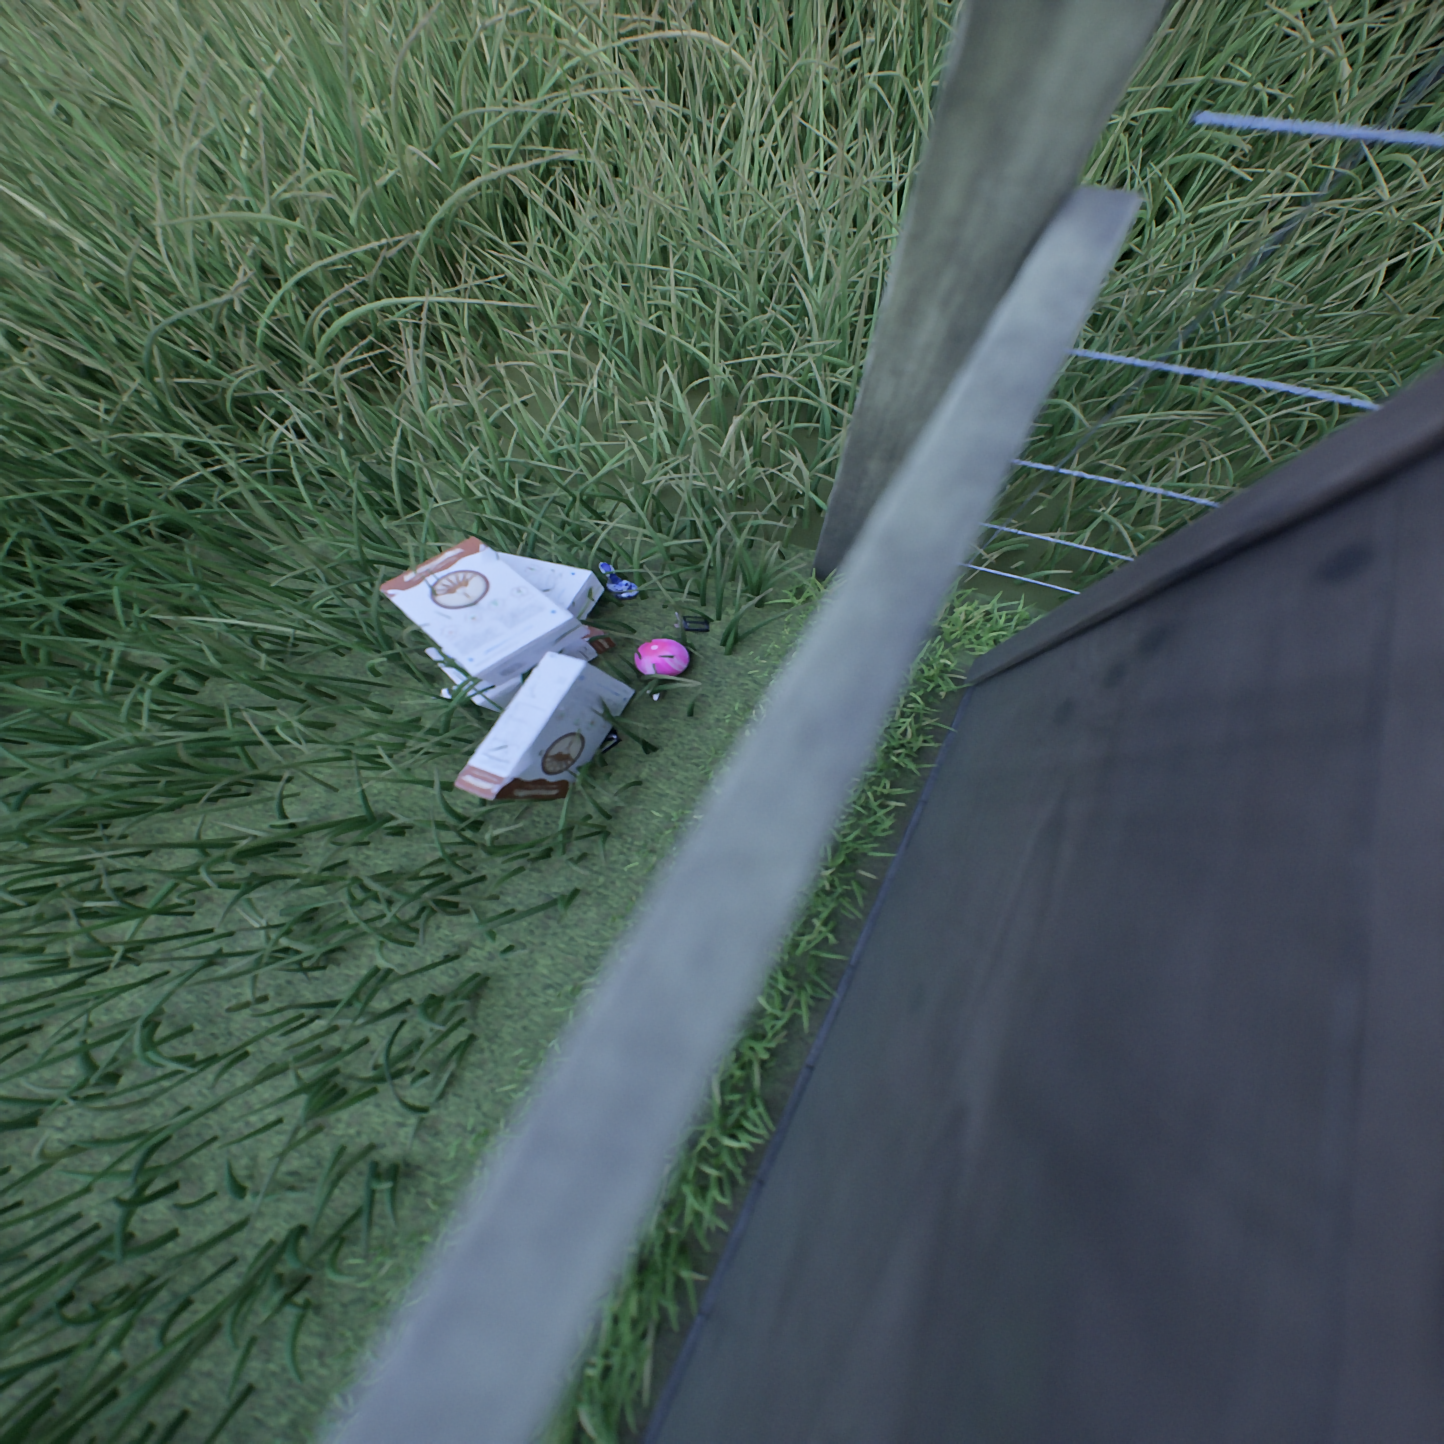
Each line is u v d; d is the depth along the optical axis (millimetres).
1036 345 190
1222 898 166
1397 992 115
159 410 623
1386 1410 88
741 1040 429
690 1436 292
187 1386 354
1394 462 182
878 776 520
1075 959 209
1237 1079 136
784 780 125
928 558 152
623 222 627
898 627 142
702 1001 107
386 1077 390
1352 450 195
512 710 420
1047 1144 177
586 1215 93
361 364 809
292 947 455
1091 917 213
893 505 160
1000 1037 229
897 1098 276
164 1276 354
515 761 402
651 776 525
